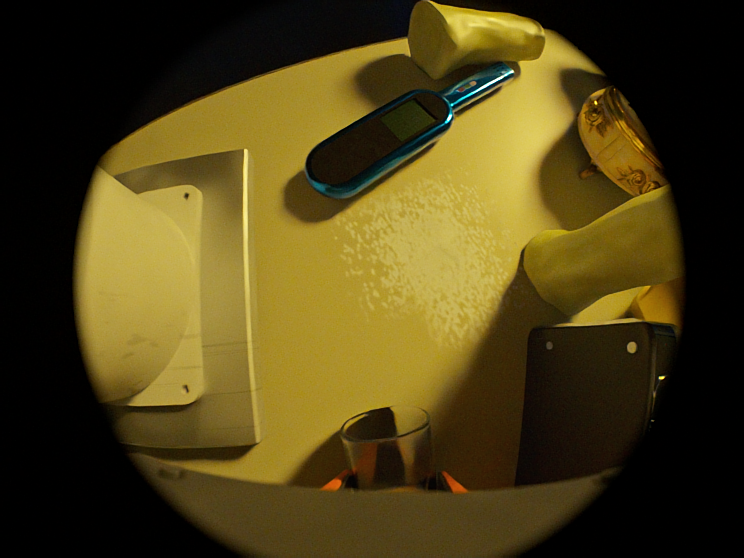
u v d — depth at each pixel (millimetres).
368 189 183
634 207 104
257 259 168
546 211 190
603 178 202
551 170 198
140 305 102
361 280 170
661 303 179
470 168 192
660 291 181
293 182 180
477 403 161
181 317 131
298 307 164
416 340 166
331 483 113
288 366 158
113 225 88
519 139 201
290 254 170
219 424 134
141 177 157
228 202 158
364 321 166
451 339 167
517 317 173
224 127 185
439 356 165
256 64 1265
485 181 191
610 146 163
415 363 163
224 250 153
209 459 143
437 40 172
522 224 187
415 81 205
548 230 179
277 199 177
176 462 141
